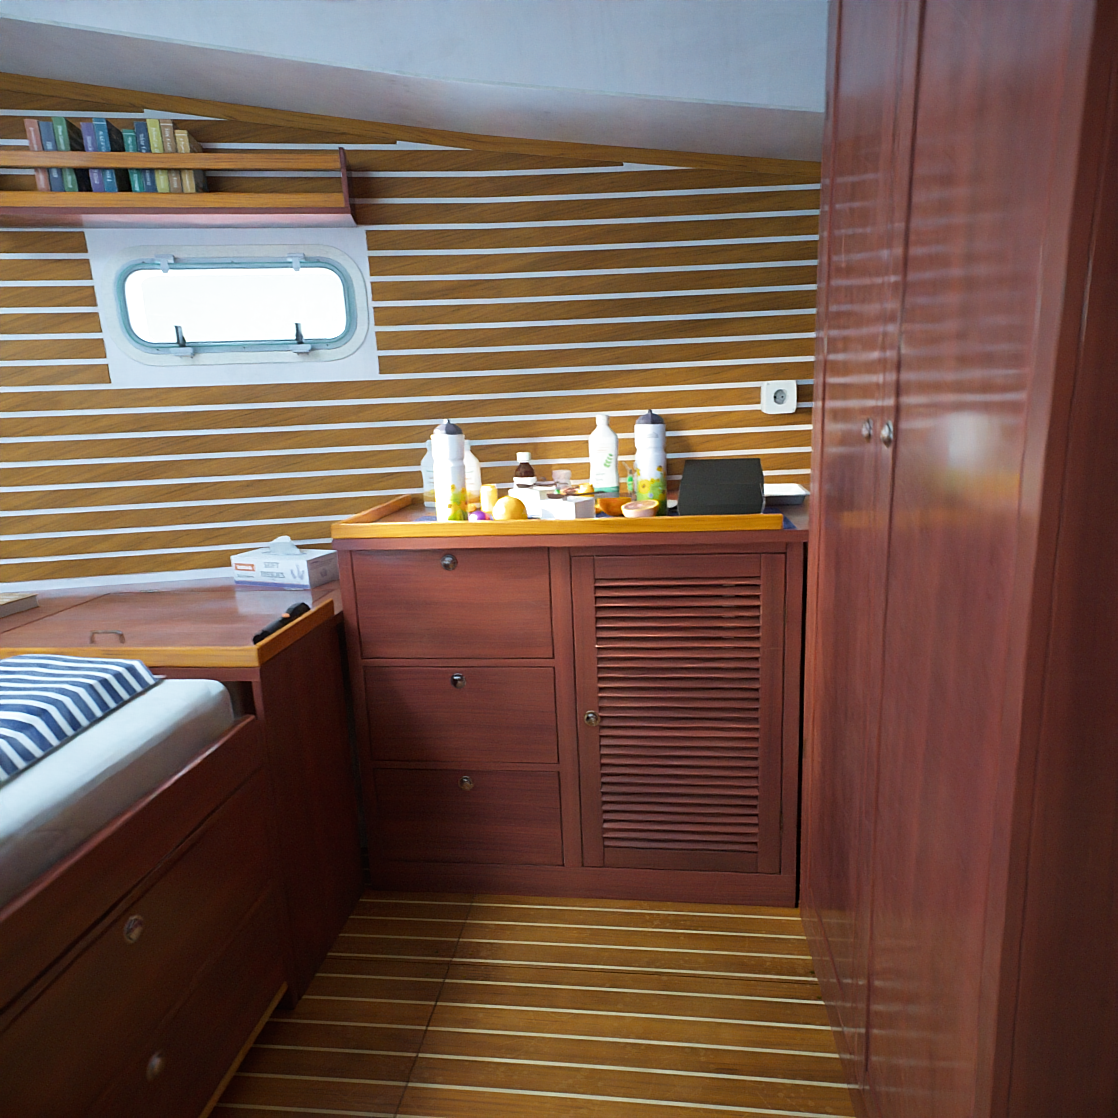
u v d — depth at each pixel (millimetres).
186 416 1909
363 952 1549
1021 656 597
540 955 1517
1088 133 512
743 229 1937
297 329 1859
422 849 1700
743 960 1482
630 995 1409
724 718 1561
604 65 1527
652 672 1550
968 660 711
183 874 1089
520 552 1523
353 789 1681
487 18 1478
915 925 878
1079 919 633
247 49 1485
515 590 1541
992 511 655
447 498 1532
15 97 1727
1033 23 585
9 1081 808
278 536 2000
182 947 1087
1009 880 633
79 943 900
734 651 1522
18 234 1780
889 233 918
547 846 1661
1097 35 501
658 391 2015
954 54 735
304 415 1947
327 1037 1350
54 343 1836
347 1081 1263
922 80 821
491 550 1529
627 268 1951
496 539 1507
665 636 1524
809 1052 1278
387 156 1851
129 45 1498
